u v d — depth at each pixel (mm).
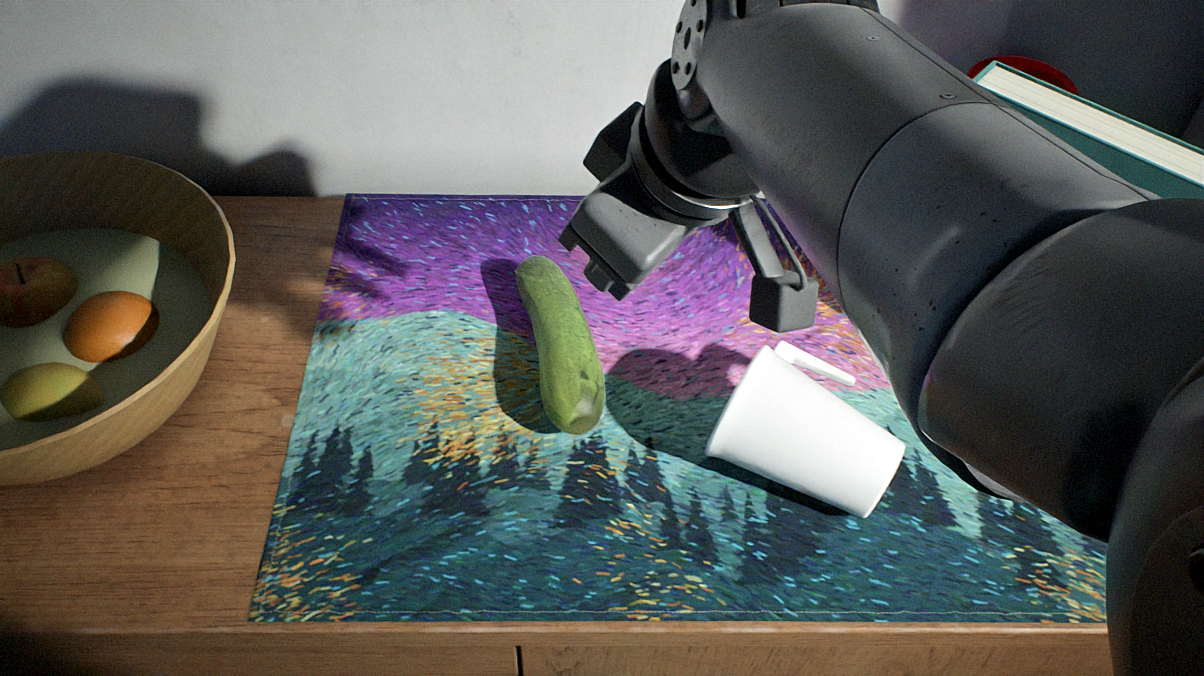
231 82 818
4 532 661
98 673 680
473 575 648
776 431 647
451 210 872
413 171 889
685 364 766
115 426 622
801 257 845
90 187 764
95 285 739
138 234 773
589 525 673
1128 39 797
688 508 684
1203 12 780
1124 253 176
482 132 858
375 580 644
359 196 881
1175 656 130
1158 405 148
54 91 823
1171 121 857
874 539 672
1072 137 585
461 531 668
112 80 816
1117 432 155
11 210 758
